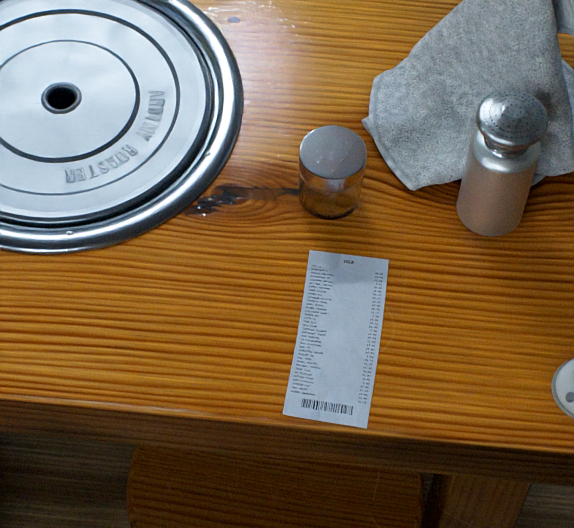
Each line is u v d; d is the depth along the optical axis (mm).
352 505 1515
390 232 1366
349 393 1273
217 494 1519
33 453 2019
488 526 1574
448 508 1541
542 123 1248
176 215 1374
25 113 1431
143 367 1285
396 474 1534
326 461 1320
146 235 1361
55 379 1277
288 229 1367
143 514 1506
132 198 1377
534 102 1259
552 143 1363
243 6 1519
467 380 1282
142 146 1414
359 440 1273
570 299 1329
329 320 1313
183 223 1369
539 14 1264
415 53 1407
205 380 1278
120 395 1269
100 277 1335
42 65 1465
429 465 1305
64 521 1965
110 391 1271
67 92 1489
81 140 1414
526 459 1272
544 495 1994
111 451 2022
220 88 1453
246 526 1501
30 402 1273
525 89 1328
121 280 1334
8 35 1489
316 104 1449
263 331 1306
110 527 1961
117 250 1352
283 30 1501
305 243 1358
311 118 1439
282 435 1280
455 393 1275
